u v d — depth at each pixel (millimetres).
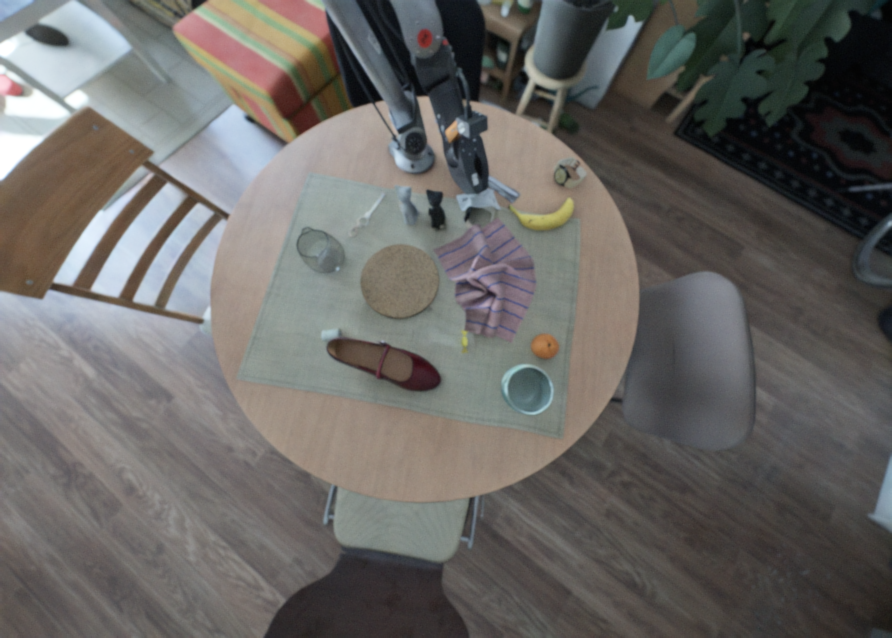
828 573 1165
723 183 1610
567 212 660
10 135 1544
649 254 1490
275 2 1231
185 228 1449
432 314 624
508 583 1126
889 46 1690
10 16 1165
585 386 599
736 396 529
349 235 659
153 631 1058
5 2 1178
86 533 1125
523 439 571
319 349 600
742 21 797
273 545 1134
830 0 722
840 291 1471
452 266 647
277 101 1168
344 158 717
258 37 1178
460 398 585
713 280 598
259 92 1149
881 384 1361
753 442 1280
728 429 521
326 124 740
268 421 565
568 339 621
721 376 560
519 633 1089
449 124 544
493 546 1155
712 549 1175
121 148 596
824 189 1615
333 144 726
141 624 1062
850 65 1715
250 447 1216
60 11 1523
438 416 575
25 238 527
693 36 833
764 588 1147
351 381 587
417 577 731
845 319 1435
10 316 1318
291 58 1152
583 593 1125
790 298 1453
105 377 1266
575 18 1004
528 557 1149
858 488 1247
